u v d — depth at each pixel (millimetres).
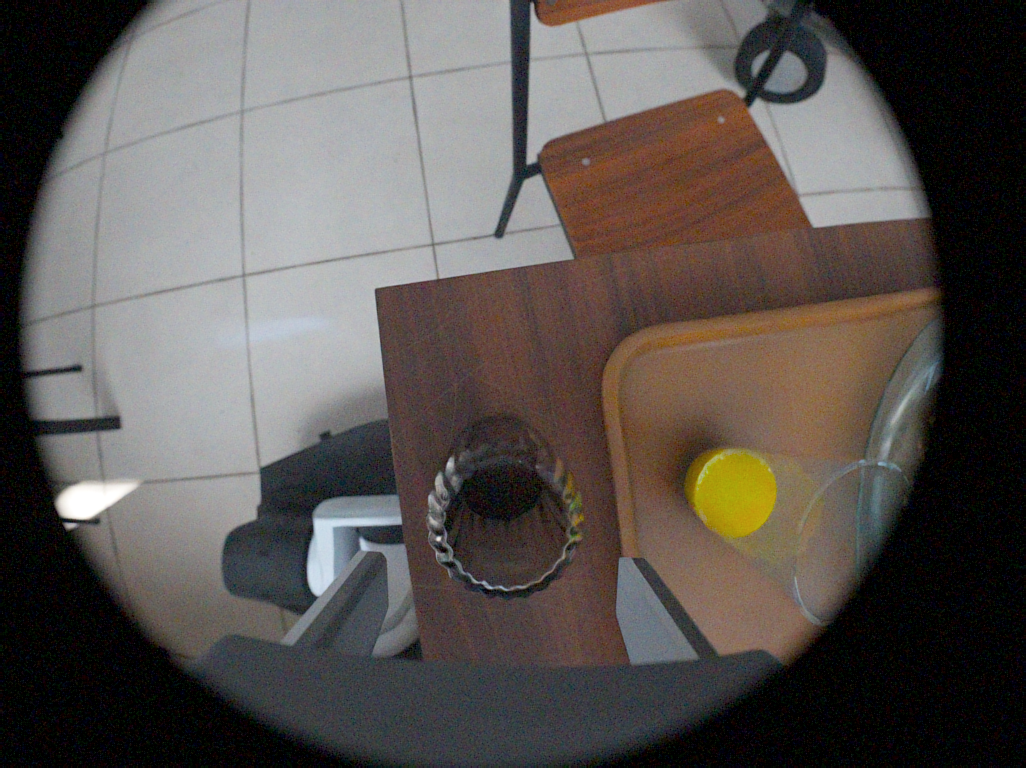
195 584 933
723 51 1115
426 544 238
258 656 55
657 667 54
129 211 1083
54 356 1027
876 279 255
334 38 1145
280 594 606
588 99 1095
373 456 809
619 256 261
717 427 241
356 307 1026
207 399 1001
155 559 943
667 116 594
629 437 241
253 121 1111
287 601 615
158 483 972
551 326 255
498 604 232
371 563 111
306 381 1002
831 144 1067
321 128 1100
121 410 1001
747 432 240
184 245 1062
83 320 1040
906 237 259
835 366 244
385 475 803
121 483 973
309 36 1149
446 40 1133
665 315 255
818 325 244
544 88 1103
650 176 580
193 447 984
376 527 636
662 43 1120
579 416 247
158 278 1051
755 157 582
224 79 1137
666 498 236
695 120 592
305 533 644
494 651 228
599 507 239
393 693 50
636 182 579
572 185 580
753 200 572
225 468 975
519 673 55
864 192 1044
